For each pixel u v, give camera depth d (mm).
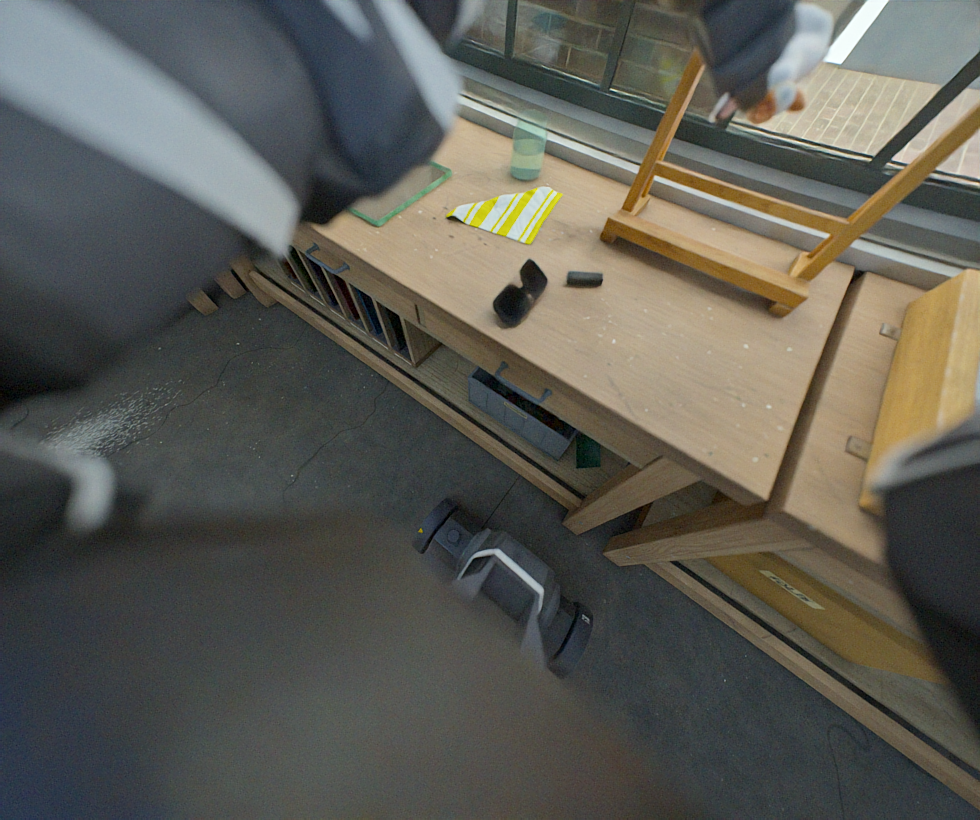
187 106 124
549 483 1133
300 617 60
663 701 1034
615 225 692
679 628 1122
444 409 1257
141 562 56
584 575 1183
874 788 983
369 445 1387
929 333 558
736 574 962
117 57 112
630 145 849
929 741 1036
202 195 133
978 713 130
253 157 147
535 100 949
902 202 735
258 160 149
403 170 194
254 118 145
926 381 502
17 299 101
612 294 648
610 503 867
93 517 71
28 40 102
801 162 771
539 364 561
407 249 691
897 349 594
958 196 697
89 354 119
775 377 564
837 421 528
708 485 1132
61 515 113
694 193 770
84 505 113
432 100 187
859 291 671
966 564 132
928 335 557
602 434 665
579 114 916
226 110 137
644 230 670
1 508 95
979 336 516
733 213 752
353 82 168
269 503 1262
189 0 132
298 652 55
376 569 77
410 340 1172
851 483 480
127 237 117
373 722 53
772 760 991
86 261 110
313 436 1397
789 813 948
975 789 847
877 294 665
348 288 1168
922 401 485
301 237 876
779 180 782
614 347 584
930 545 144
